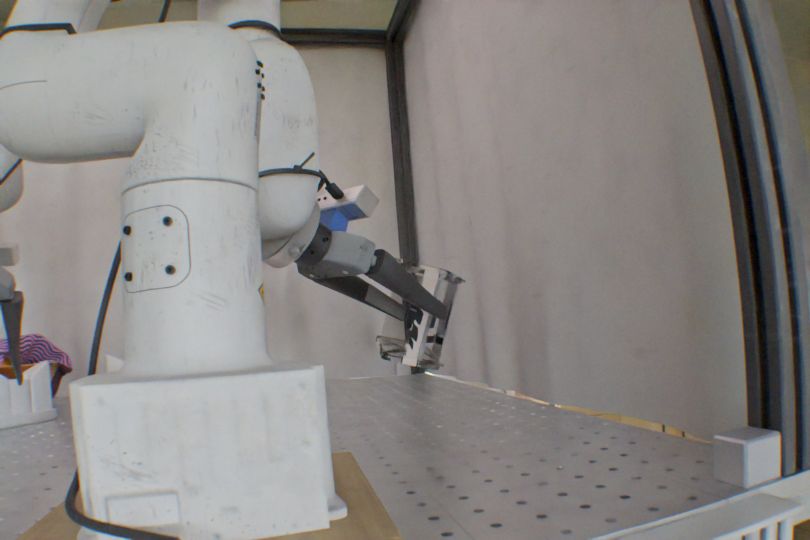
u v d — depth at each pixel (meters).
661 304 0.442
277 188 0.427
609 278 0.526
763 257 0.279
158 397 0.221
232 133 0.285
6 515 0.282
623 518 0.251
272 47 0.427
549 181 0.615
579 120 0.553
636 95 0.445
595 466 0.349
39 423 0.661
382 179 1.226
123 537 0.198
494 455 0.409
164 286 0.263
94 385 0.212
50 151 0.284
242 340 0.280
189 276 0.266
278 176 0.427
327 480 0.268
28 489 0.342
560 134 0.591
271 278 1.144
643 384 0.475
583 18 0.524
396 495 0.328
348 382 1.075
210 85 0.276
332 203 0.566
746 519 0.228
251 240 0.295
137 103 0.273
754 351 0.289
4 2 1.778
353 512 0.265
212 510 0.225
